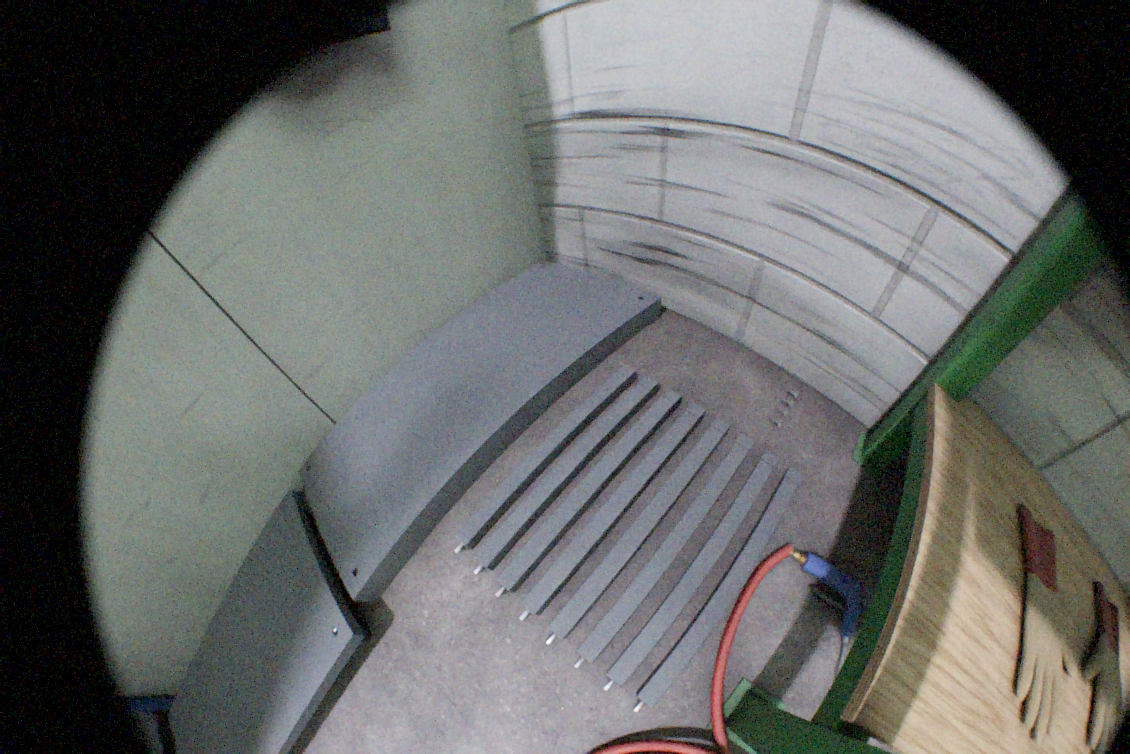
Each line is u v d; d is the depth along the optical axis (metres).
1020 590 0.164
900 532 0.244
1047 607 0.142
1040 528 0.184
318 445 0.451
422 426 0.451
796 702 0.331
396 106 0.179
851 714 0.153
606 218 0.496
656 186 0.382
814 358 0.483
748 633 0.375
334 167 0.188
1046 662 0.118
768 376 0.549
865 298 0.330
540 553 0.398
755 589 0.398
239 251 0.157
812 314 0.419
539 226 0.590
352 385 0.475
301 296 0.283
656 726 0.330
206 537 0.274
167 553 0.200
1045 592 0.150
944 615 0.168
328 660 0.282
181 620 0.232
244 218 0.136
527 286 0.605
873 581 0.391
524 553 0.397
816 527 0.430
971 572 0.180
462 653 0.365
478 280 0.580
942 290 0.230
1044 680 0.112
